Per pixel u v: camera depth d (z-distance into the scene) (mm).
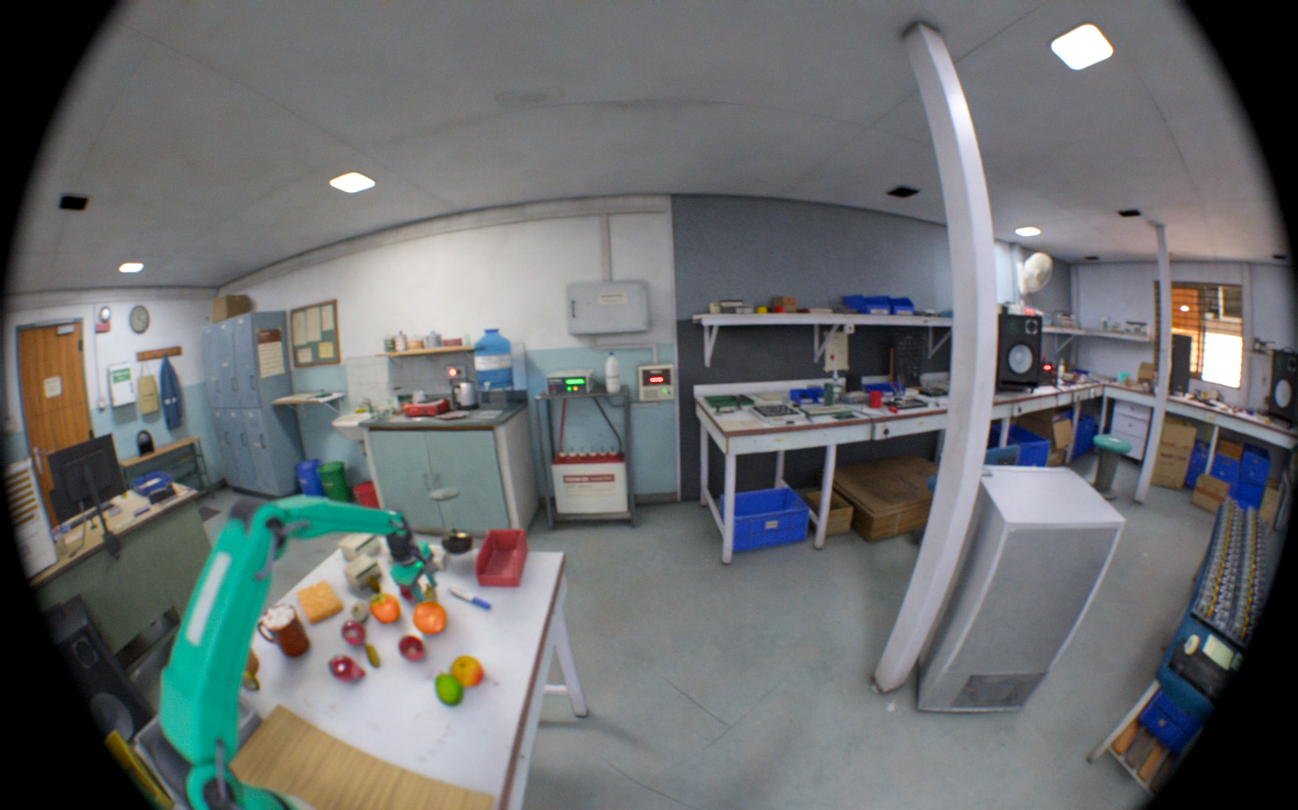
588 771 755
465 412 2252
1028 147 964
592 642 1398
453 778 277
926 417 1879
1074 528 506
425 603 603
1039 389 2097
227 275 2058
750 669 1192
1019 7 295
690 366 2661
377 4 459
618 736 910
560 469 2448
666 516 2583
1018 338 2008
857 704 897
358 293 2436
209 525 1525
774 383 2705
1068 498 612
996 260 2653
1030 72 515
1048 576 545
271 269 2314
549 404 2607
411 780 244
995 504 736
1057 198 1312
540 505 2761
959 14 457
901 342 2468
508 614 682
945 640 808
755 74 1047
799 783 639
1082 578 467
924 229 2581
